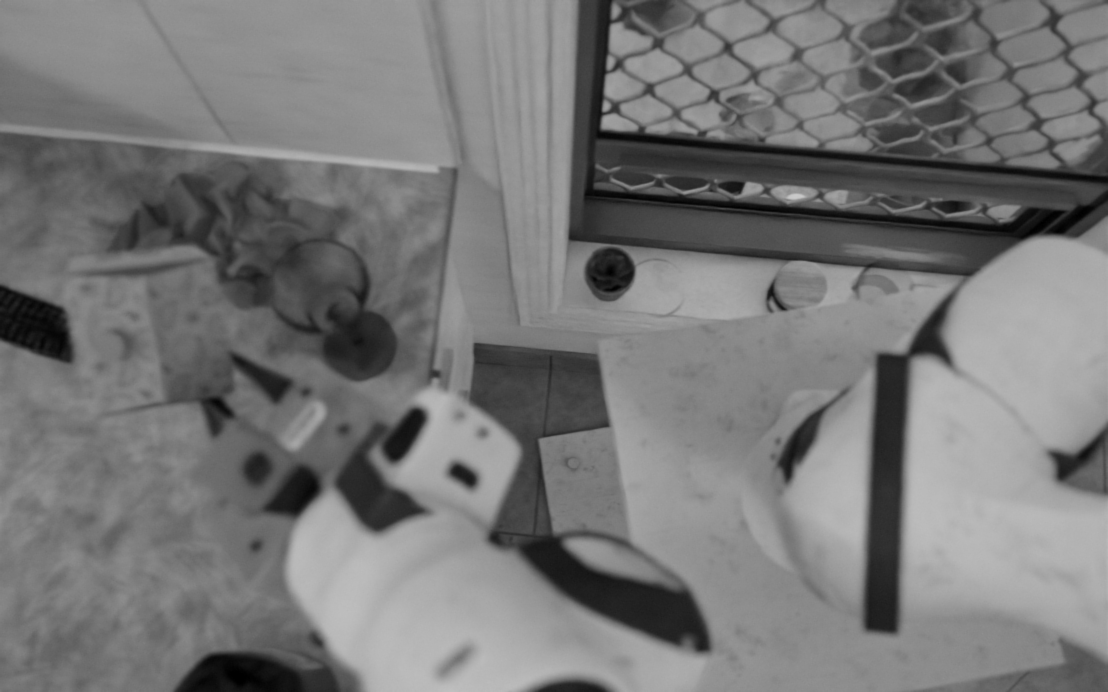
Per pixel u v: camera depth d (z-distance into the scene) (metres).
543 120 0.897
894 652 0.908
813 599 0.918
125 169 1.012
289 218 1.000
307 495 0.550
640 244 1.453
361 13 0.770
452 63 0.844
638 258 1.455
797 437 0.808
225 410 0.704
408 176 1.014
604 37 0.970
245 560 0.567
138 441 0.951
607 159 1.215
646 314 1.441
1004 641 0.912
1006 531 0.535
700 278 1.449
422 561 0.472
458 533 0.500
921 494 0.549
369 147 0.988
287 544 0.557
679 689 0.499
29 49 0.868
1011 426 0.559
